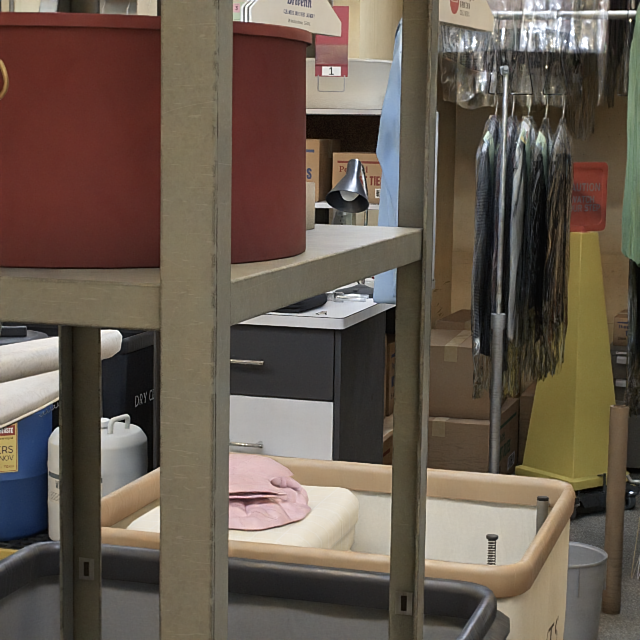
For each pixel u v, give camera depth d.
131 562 2.372
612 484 4.449
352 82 4.878
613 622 4.423
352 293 4.604
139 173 1.035
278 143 1.116
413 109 1.498
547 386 5.671
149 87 1.032
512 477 2.904
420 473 1.513
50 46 1.013
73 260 1.031
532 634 2.456
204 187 0.925
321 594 2.288
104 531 2.489
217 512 0.957
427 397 1.524
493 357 4.501
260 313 1.032
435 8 1.468
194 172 0.926
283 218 1.130
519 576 2.318
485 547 2.941
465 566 2.318
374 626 2.279
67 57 1.015
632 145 4.171
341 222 5.342
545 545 2.475
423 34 1.487
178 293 0.938
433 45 1.468
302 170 1.170
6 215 1.028
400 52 3.926
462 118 6.845
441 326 6.471
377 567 2.355
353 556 2.368
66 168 1.023
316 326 4.156
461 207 6.894
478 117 6.823
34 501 4.667
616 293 6.737
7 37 1.014
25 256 1.029
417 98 1.496
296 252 1.159
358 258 1.266
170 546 0.960
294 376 4.223
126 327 0.957
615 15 4.789
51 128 1.019
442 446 5.836
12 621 2.334
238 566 2.322
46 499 4.721
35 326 5.565
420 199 1.507
